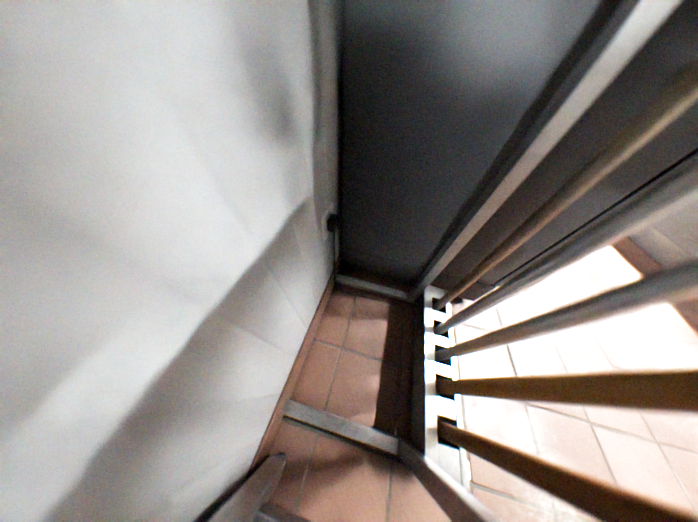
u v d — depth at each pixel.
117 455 0.108
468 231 0.361
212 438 0.197
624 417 0.501
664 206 0.143
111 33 0.069
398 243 0.538
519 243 0.299
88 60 0.065
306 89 0.210
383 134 0.324
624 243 1.099
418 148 0.327
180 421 0.149
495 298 0.312
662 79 0.199
